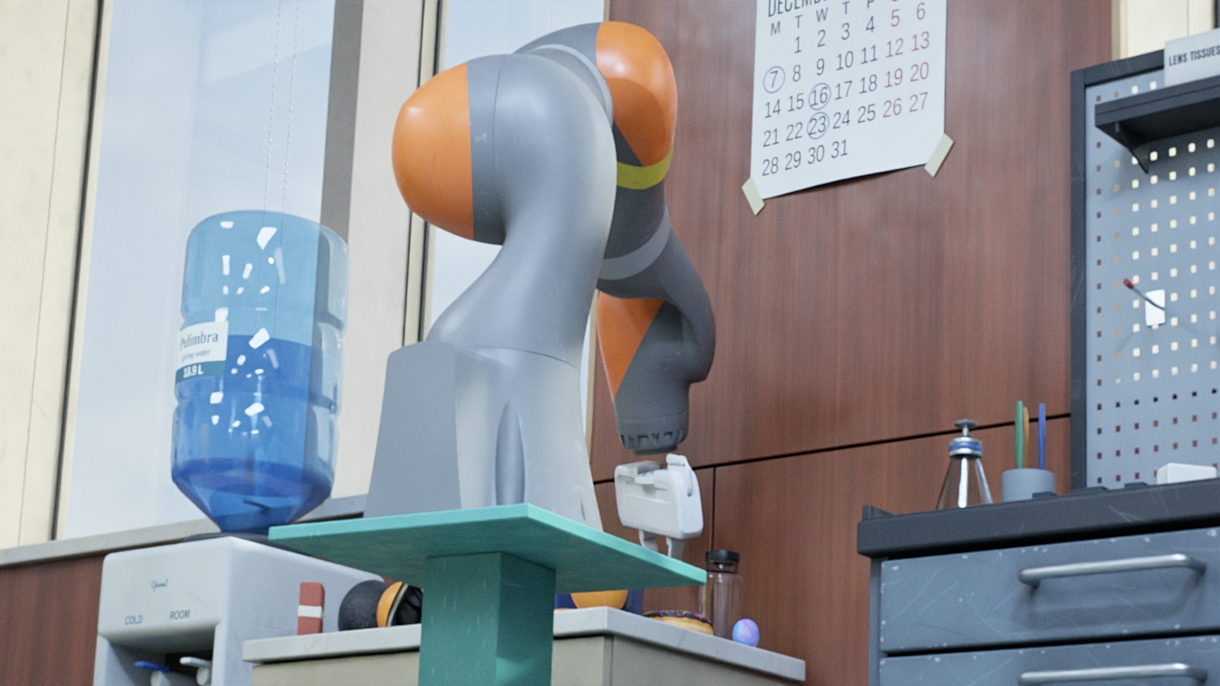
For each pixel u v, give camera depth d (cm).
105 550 413.0
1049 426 287.9
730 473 321.1
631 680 276.7
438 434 224.0
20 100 479.7
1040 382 290.0
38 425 475.0
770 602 312.4
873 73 316.4
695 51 340.0
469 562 229.8
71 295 484.8
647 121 279.0
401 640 295.5
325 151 408.0
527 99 235.6
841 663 302.7
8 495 467.7
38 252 479.4
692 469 327.3
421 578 245.0
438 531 220.6
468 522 216.2
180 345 351.2
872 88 315.9
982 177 301.5
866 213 313.3
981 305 298.0
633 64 276.7
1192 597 214.4
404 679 295.3
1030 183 296.3
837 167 316.8
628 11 350.9
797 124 323.8
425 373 226.5
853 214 314.7
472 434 224.9
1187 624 214.3
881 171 312.8
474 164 235.6
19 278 475.1
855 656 301.4
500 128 234.9
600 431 339.2
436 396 225.1
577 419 234.1
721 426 323.8
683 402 310.2
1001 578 228.7
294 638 309.5
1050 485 258.5
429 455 224.2
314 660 307.8
